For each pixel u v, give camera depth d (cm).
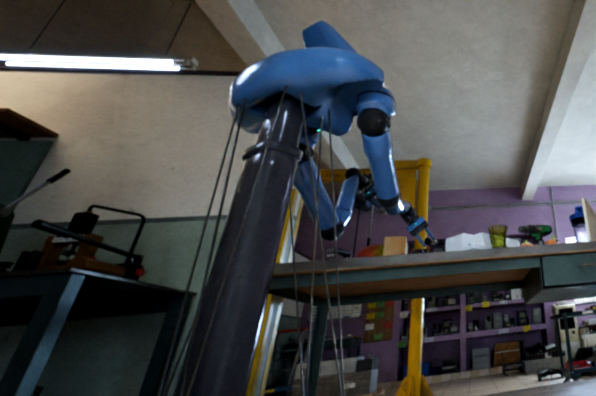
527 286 200.6
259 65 120.9
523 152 626.1
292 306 559.9
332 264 142.6
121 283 135.4
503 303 653.1
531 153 618.8
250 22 310.4
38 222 115.5
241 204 106.9
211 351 88.5
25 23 310.6
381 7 336.5
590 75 460.0
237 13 293.1
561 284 158.0
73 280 117.4
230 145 204.4
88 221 141.7
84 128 194.5
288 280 141.6
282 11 328.5
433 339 607.1
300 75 118.5
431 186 709.3
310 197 151.7
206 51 358.5
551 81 458.8
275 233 107.1
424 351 639.2
